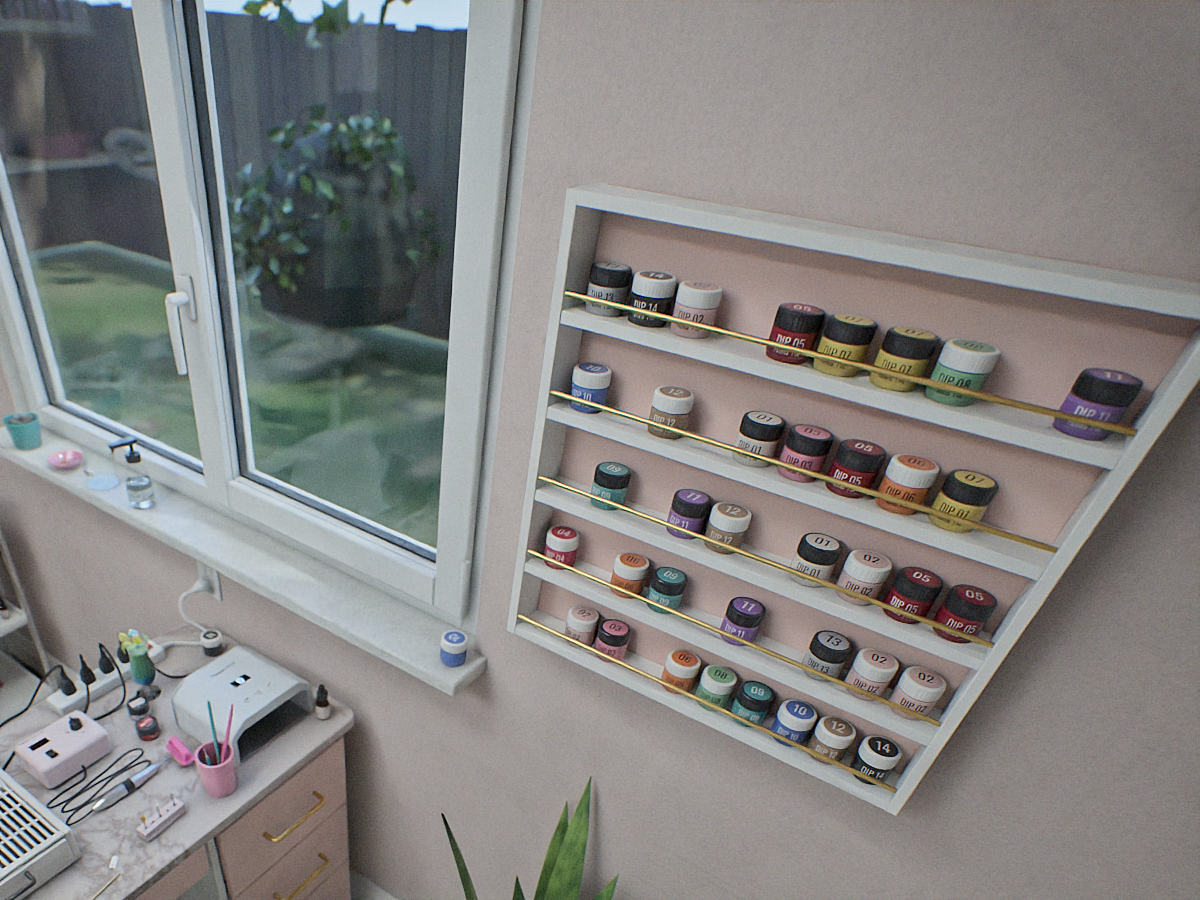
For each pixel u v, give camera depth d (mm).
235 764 1462
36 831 1272
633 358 899
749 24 689
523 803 1468
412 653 1321
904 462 751
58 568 2233
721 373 848
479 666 1312
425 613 1410
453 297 1023
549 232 892
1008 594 786
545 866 1438
